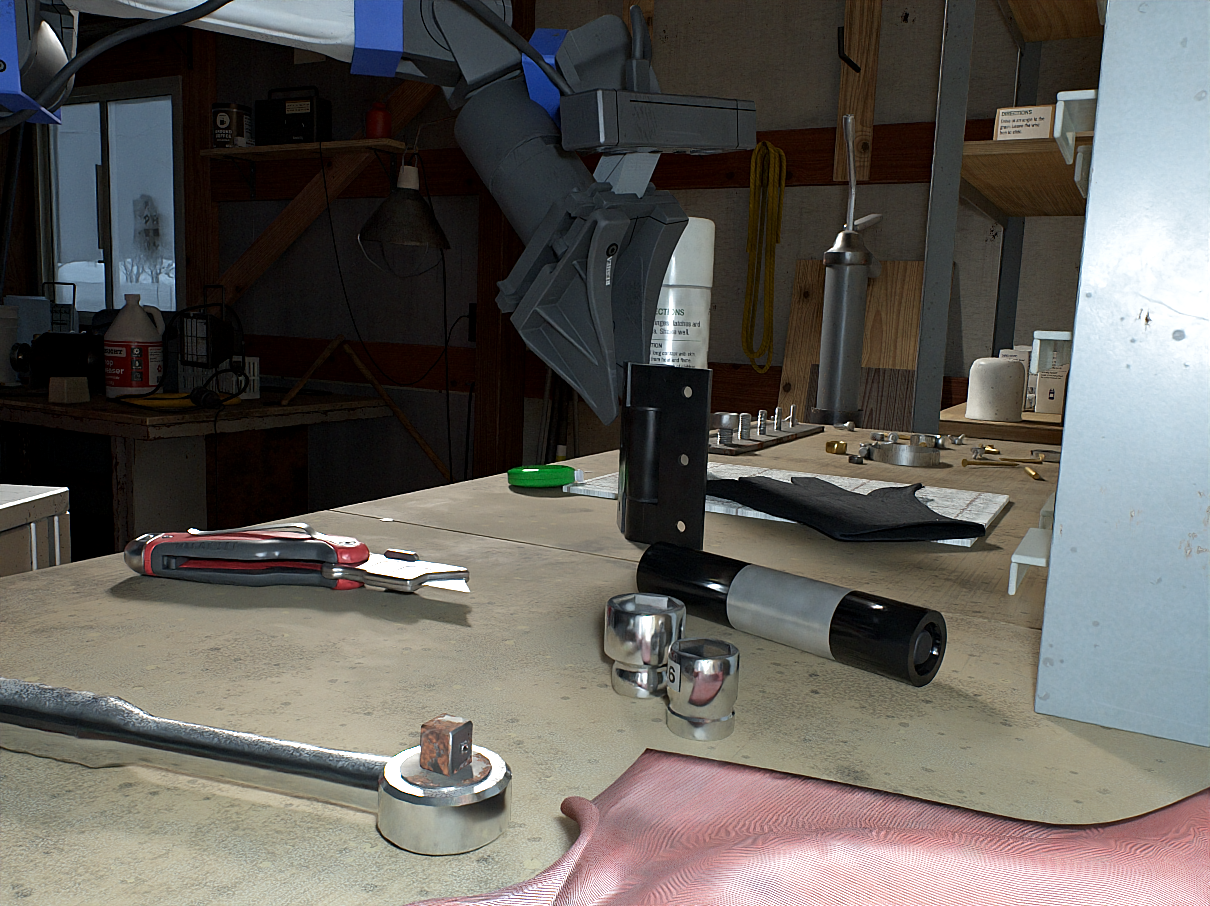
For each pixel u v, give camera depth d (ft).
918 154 7.954
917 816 0.841
